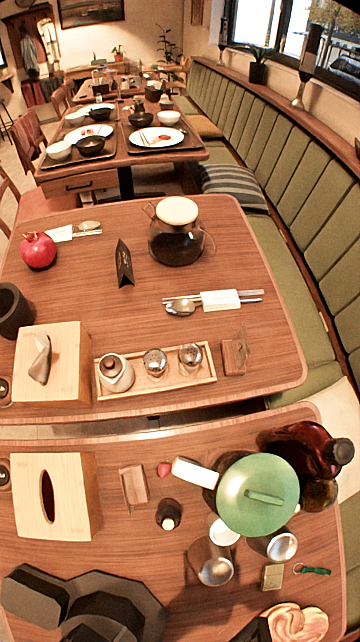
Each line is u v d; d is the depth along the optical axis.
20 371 0.384
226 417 1.122
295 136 0.812
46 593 0.243
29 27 1.444
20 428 1.076
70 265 0.588
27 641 0.202
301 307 0.865
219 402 0.448
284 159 0.913
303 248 0.923
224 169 1.088
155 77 1.637
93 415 0.435
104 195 1.842
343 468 0.524
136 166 2.048
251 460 0.230
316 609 0.235
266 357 0.486
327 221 0.780
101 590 0.280
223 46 1.135
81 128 0.960
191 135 0.915
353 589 0.405
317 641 0.181
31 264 0.541
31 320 0.499
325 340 0.809
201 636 0.239
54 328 0.420
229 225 0.651
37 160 2.228
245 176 1.065
